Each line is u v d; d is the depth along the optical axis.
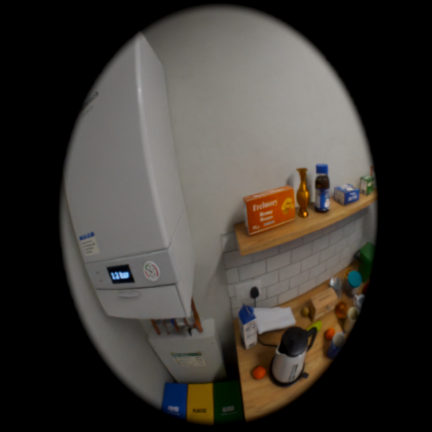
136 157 0.323
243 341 0.683
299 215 0.607
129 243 0.377
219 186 0.656
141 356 0.729
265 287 0.805
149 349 0.850
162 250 0.390
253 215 0.558
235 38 0.484
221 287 0.790
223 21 0.453
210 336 0.737
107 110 0.281
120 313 0.449
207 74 0.531
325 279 0.841
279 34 0.469
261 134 0.608
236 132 0.602
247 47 0.498
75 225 0.352
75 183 0.318
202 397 0.746
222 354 0.883
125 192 0.342
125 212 0.355
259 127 0.600
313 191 0.683
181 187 0.648
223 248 0.723
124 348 0.601
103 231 0.364
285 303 0.845
